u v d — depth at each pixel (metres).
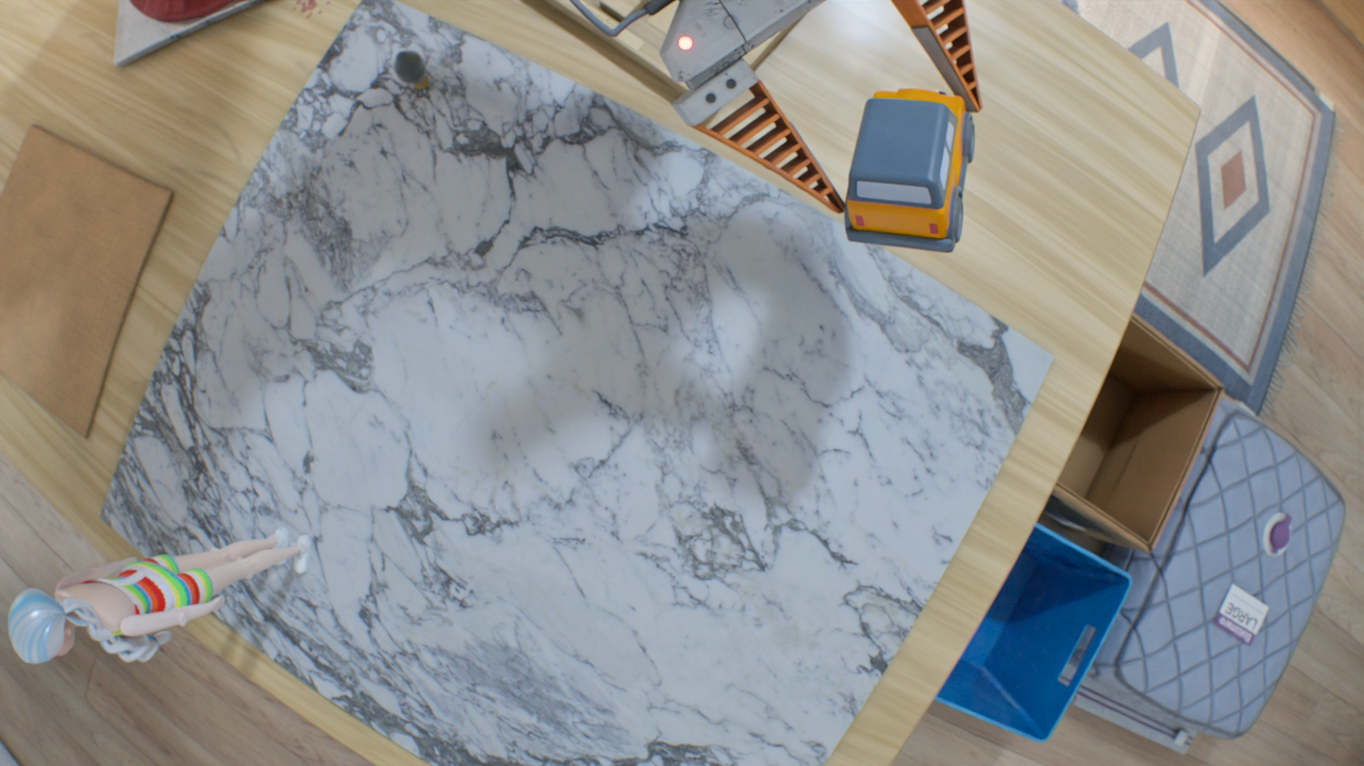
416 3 0.542
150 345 0.534
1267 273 1.268
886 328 0.528
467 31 0.540
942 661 0.524
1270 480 1.054
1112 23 1.285
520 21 0.540
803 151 0.371
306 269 0.532
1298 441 1.261
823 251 0.530
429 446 0.527
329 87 0.536
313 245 0.532
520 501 0.526
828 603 0.522
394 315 0.530
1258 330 1.264
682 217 0.531
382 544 0.525
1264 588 1.047
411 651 0.523
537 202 0.532
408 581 0.524
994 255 0.533
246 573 0.428
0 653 1.260
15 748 1.252
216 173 0.539
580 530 0.525
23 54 0.546
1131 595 1.093
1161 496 1.008
